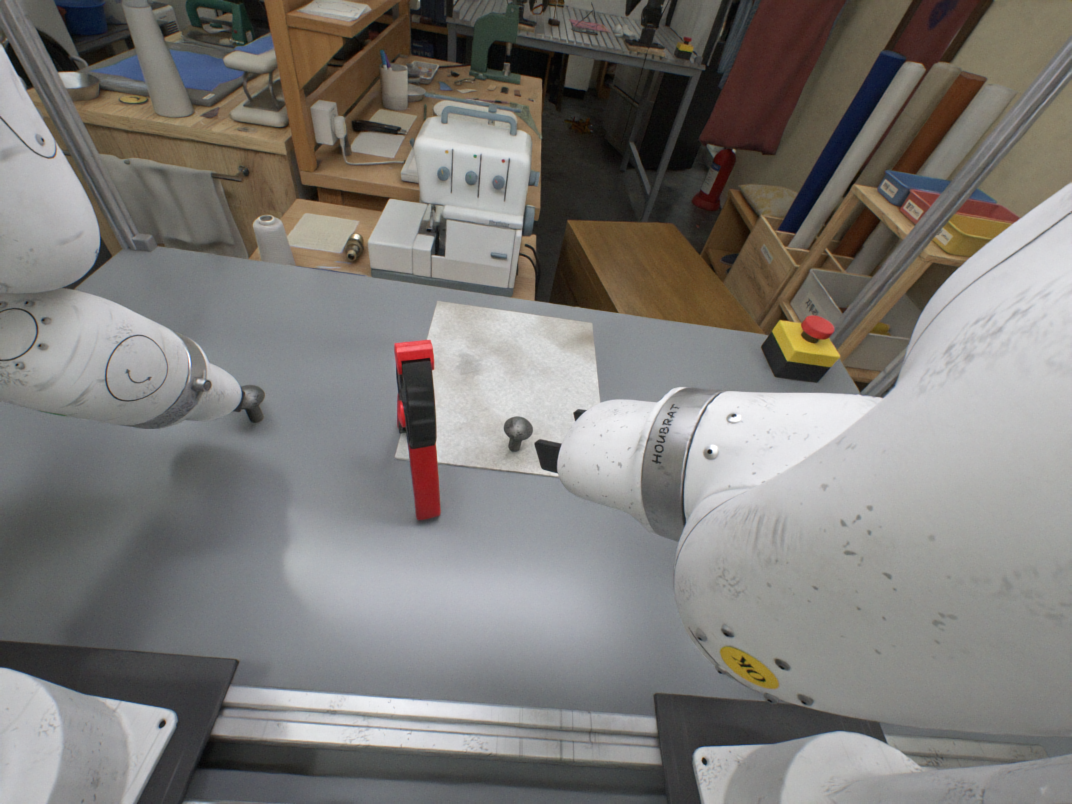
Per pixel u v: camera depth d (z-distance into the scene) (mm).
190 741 292
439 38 3144
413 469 408
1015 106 502
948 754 354
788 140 2633
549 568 438
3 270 216
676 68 2258
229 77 1253
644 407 247
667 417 211
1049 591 77
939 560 89
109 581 377
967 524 84
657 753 328
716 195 3222
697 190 3492
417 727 322
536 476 504
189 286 627
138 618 363
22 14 476
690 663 399
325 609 386
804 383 679
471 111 849
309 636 372
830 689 128
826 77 2371
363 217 1127
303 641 369
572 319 701
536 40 2191
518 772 334
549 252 2581
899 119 1692
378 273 947
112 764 261
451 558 430
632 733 335
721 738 334
